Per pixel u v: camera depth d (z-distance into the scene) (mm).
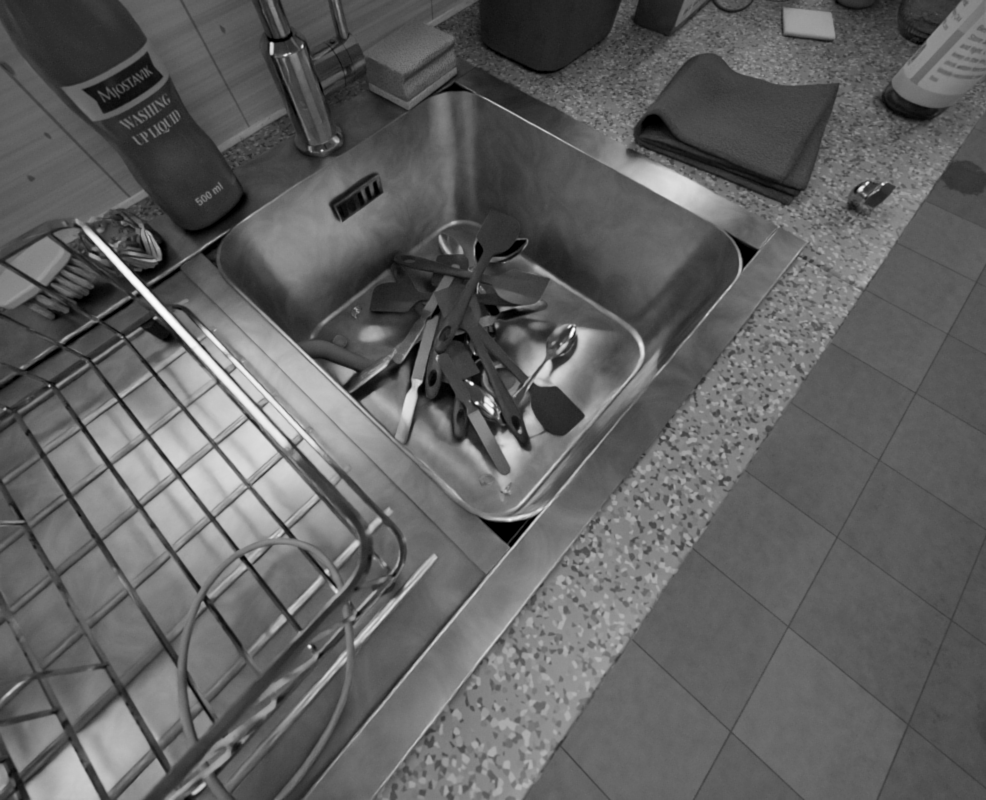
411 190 486
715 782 891
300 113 353
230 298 325
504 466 434
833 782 888
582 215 436
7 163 300
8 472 274
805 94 390
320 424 284
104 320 323
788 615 1017
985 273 1428
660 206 367
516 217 511
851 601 1027
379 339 505
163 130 286
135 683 225
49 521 261
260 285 400
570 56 432
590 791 889
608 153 382
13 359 303
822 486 1143
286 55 313
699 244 365
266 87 395
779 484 1147
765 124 380
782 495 1135
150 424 286
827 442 1194
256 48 369
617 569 242
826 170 374
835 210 354
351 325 514
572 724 213
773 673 969
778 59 444
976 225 1517
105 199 357
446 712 216
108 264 318
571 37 411
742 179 366
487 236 496
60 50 227
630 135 398
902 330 1341
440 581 243
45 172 318
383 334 508
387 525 234
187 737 192
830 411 1232
